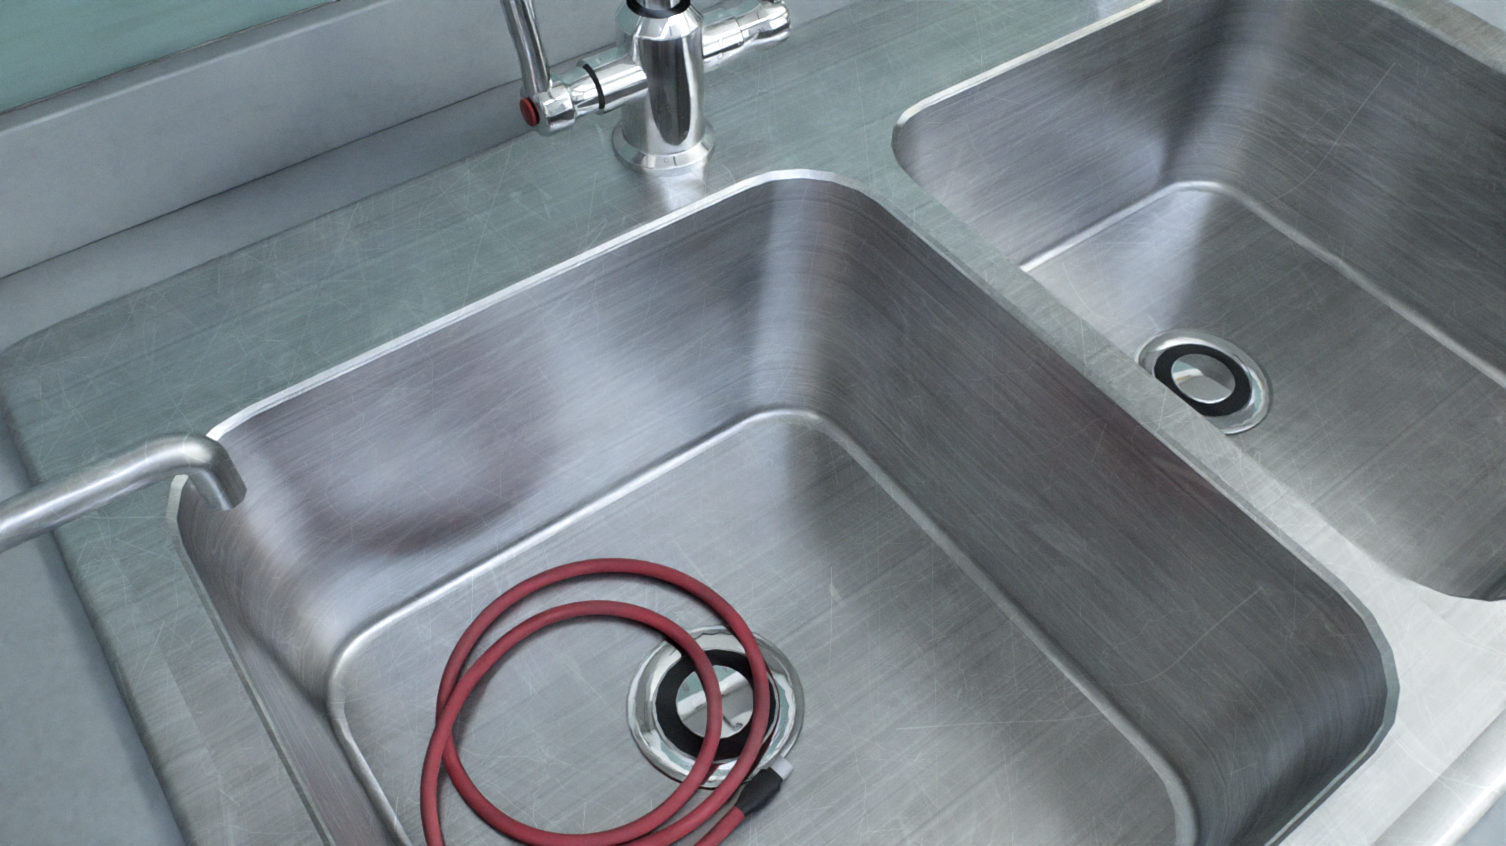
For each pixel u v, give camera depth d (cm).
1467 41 68.9
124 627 41.6
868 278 61.6
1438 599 44.2
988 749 58.1
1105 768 57.6
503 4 48.6
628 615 61.6
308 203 56.8
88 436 47.2
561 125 53.3
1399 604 44.0
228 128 55.0
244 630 47.3
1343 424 72.2
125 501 45.2
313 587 56.4
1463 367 75.6
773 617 62.4
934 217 57.1
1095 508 54.3
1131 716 58.6
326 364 50.0
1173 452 48.8
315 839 37.2
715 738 57.0
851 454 69.5
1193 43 76.3
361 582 58.9
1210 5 74.7
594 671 60.1
